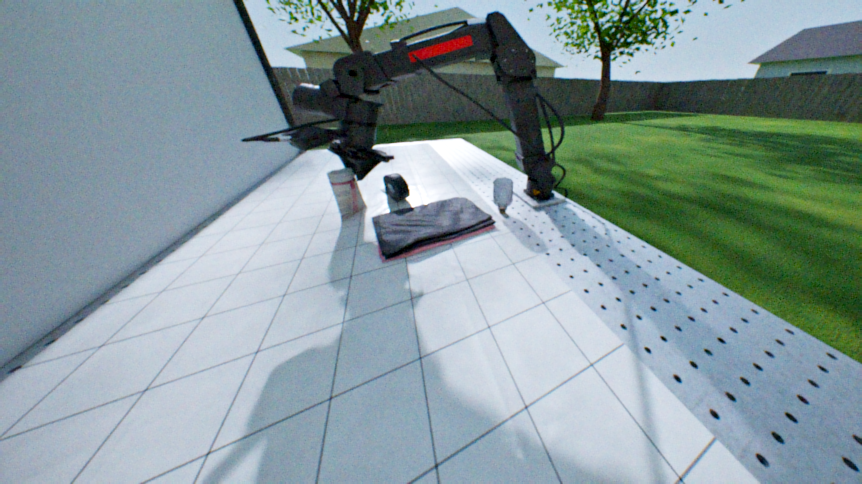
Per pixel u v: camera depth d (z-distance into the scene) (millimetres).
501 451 153
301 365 201
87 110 296
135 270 309
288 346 216
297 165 766
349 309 253
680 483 140
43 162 250
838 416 170
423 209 454
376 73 337
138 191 333
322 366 200
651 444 156
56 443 156
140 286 284
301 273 304
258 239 376
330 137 345
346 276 299
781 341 222
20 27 255
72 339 222
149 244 332
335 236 383
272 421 167
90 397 180
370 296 270
